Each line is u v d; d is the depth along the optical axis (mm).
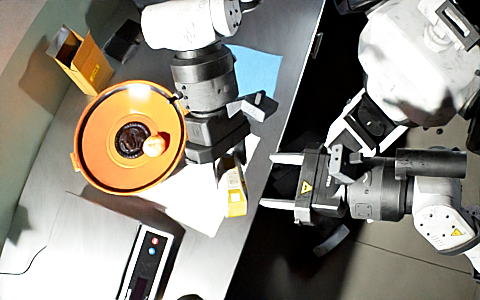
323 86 1999
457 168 370
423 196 398
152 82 953
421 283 1666
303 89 1994
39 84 877
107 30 1084
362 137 1049
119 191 877
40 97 901
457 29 495
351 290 1675
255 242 1760
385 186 423
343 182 440
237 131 543
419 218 394
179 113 935
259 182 931
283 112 985
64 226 818
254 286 1696
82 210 830
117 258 796
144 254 824
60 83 975
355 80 2009
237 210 546
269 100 468
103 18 1070
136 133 953
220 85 471
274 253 1742
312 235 1584
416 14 612
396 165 410
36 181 940
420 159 394
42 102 918
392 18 613
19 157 882
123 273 794
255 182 931
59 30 811
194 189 927
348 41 2089
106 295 769
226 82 476
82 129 935
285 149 1718
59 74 954
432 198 386
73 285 775
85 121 942
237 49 1042
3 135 787
